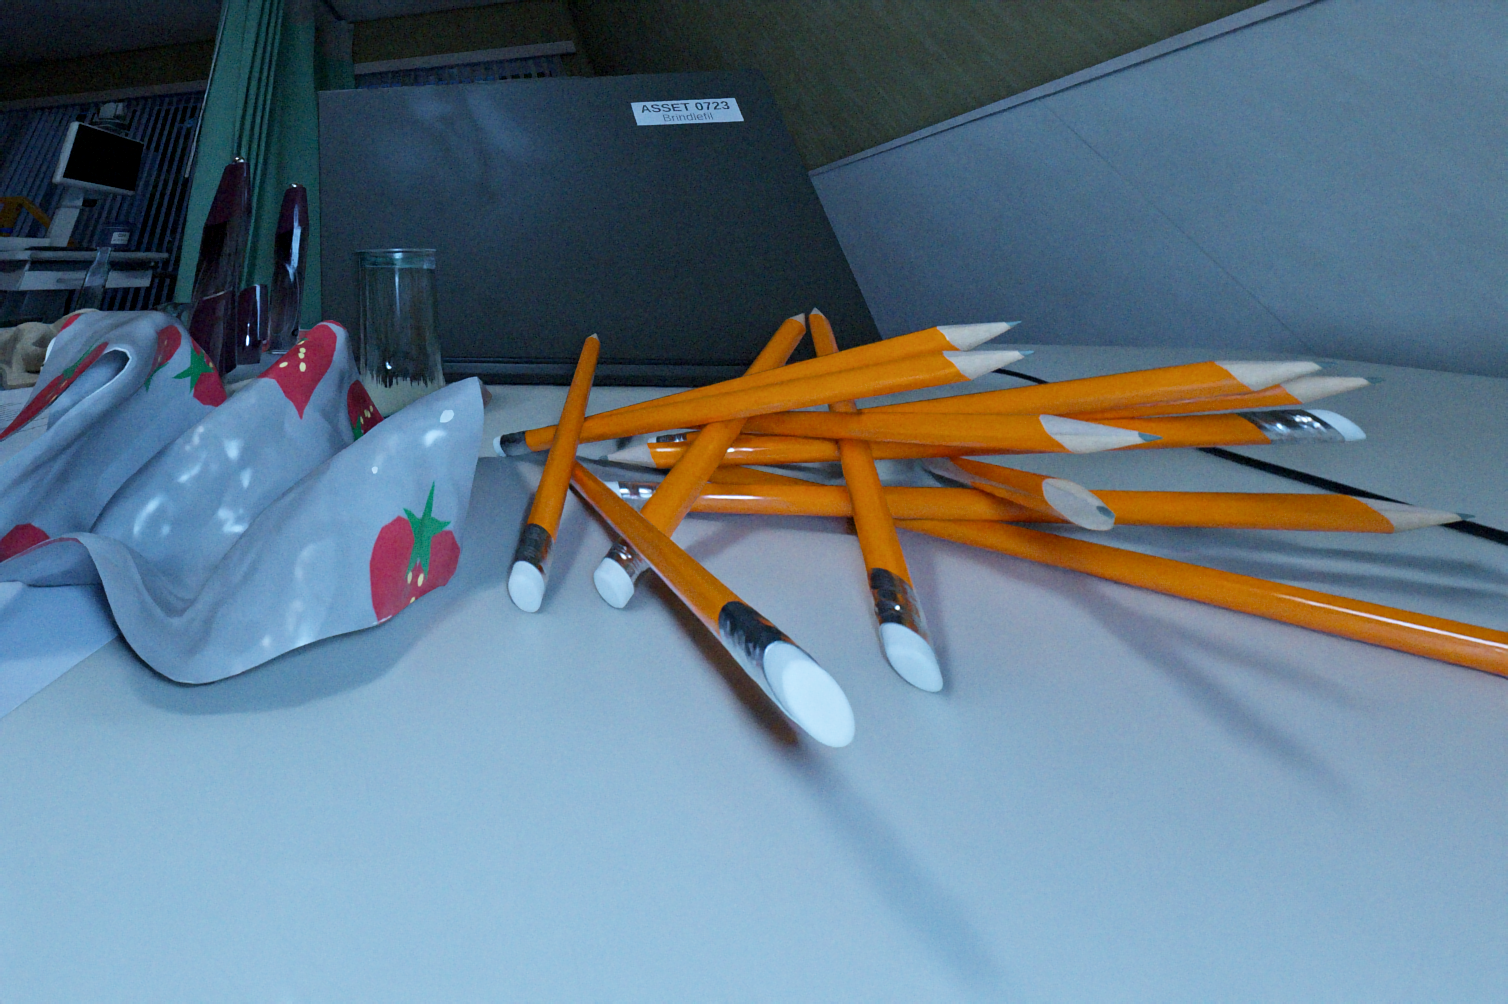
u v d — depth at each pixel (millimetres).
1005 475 105
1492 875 62
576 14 3465
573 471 158
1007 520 132
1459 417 239
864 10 826
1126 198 519
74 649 101
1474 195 327
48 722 85
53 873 63
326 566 101
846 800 71
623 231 353
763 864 64
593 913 59
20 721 85
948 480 176
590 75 3281
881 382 135
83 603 115
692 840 66
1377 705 85
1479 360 340
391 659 98
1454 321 346
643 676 93
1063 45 550
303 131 2576
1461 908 59
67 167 1830
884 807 70
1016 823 68
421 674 94
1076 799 71
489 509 158
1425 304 356
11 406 286
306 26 3072
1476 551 130
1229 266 453
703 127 376
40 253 1438
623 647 100
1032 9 572
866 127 887
